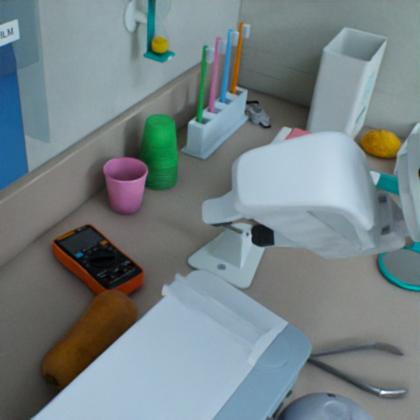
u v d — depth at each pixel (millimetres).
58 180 823
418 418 659
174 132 913
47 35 725
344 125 1059
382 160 1095
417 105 1128
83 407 394
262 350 450
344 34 1111
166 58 872
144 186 955
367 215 375
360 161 381
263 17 1186
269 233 501
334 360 712
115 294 685
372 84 1114
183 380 425
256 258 838
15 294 747
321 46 1159
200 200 942
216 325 462
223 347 453
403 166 393
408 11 1049
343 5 1098
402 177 388
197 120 1019
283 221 397
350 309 782
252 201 359
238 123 1141
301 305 780
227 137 1099
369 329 757
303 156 354
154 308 467
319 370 698
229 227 747
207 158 1042
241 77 1282
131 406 402
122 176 908
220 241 824
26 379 650
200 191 962
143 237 857
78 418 388
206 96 1167
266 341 457
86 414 391
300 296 793
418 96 1118
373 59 1013
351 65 997
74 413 390
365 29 1101
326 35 1143
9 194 745
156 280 791
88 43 803
